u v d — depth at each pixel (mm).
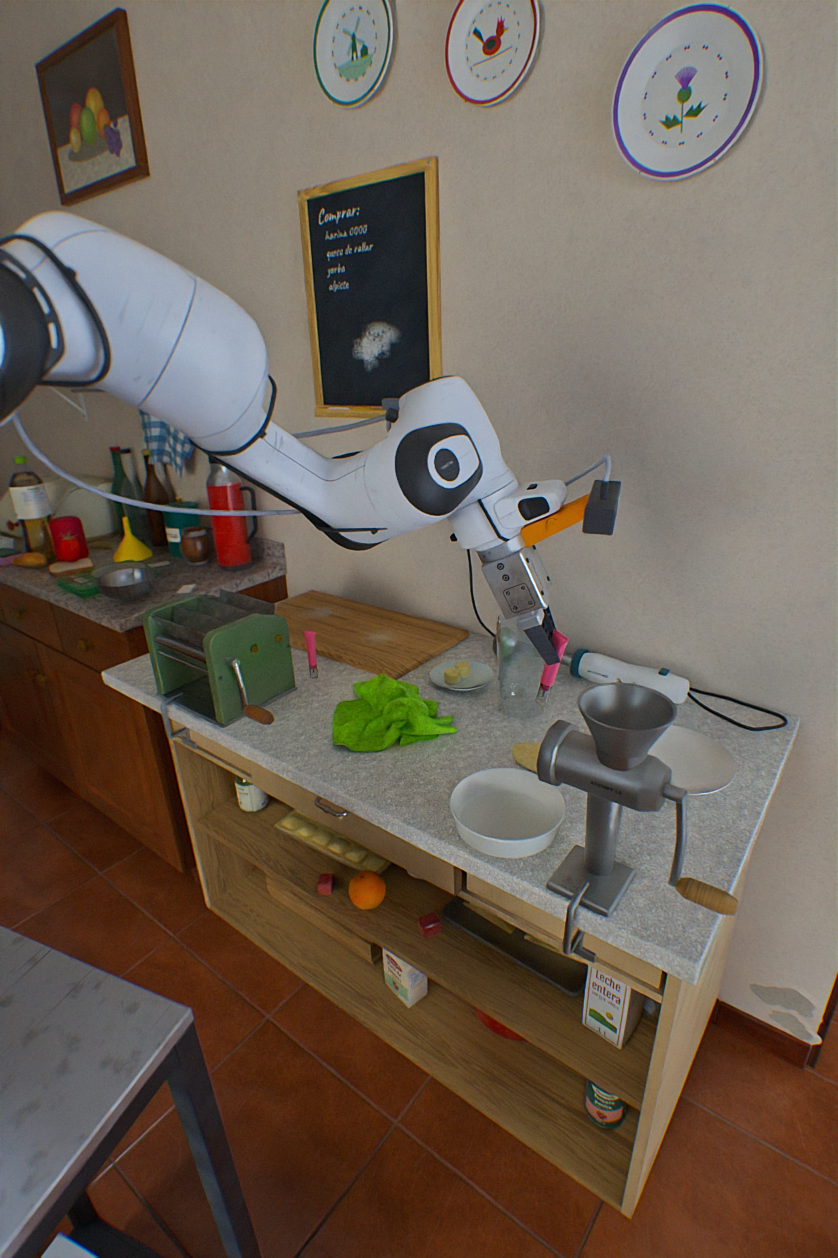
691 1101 1252
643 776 662
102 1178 1152
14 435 2599
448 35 1036
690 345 997
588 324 1082
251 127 1368
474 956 1174
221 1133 673
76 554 1802
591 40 936
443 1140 1204
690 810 869
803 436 945
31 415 2447
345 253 1317
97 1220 985
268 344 1552
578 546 1230
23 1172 474
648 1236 1050
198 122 1455
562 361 1130
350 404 1444
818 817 1117
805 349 907
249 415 519
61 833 2051
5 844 2006
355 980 1426
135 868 1900
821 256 860
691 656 1165
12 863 1927
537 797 882
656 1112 922
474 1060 1251
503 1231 1066
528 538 713
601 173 991
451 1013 1346
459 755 1008
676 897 730
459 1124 1230
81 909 1756
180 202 1576
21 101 1842
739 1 817
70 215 419
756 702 1119
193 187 1532
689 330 991
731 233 914
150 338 439
